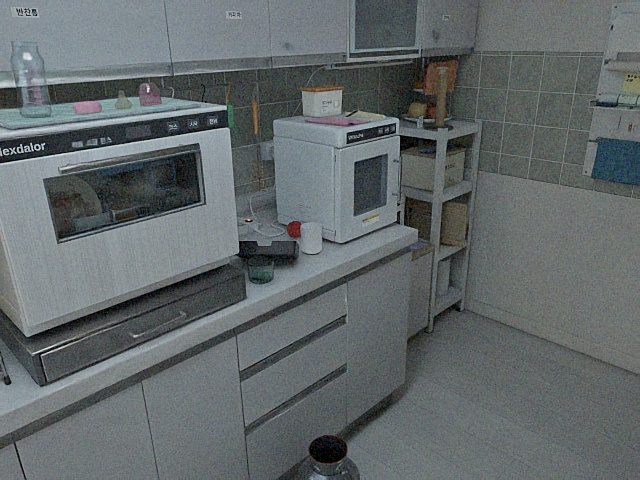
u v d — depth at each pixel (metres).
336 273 1.732
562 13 2.346
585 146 2.435
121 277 1.216
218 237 1.387
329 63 1.974
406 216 3.019
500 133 2.711
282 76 2.260
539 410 2.321
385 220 2.016
